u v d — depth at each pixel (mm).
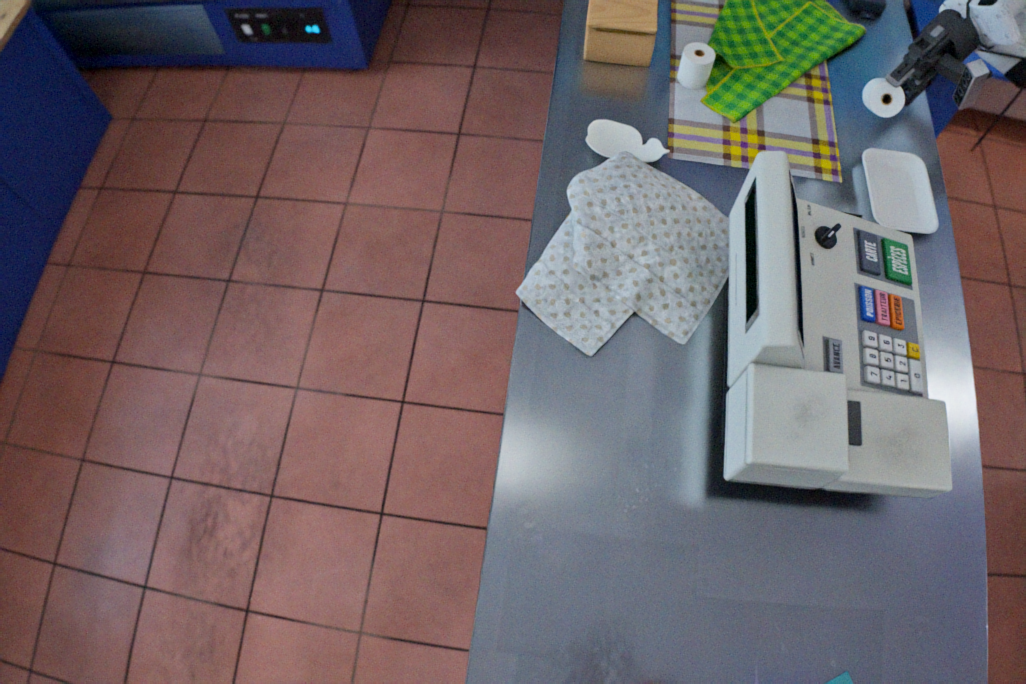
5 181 1721
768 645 737
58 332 1873
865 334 763
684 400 848
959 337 873
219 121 2147
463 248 1943
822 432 672
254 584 1609
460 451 1728
